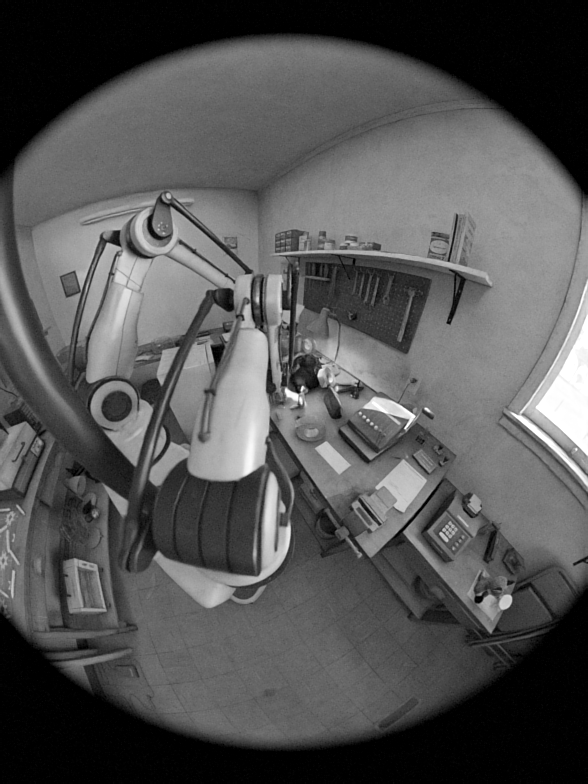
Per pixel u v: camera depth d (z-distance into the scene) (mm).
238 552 107
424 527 584
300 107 312
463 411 644
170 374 184
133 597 602
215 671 346
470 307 508
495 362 478
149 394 1852
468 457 642
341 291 1075
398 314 797
